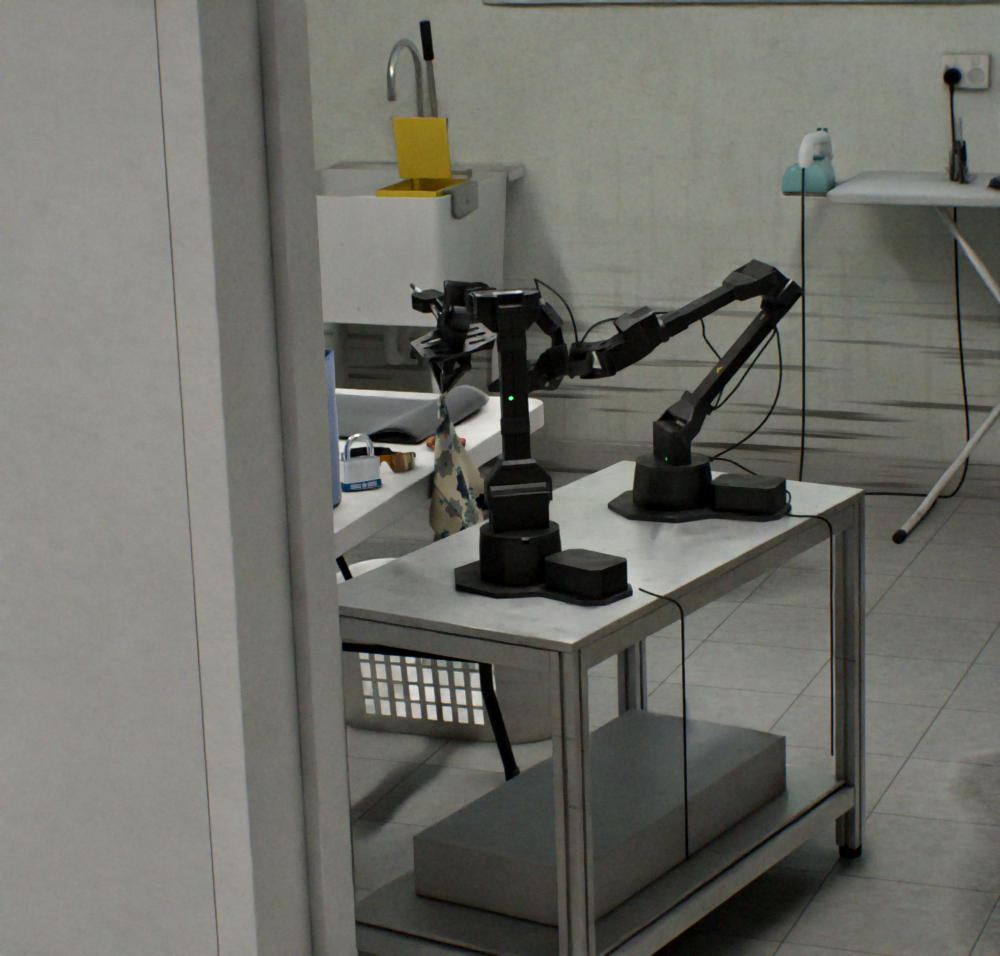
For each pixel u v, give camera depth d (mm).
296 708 1794
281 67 1689
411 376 7593
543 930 4116
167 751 1749
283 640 1769
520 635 3864
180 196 1644
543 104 7243
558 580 4028
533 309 4063
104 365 1694
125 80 1638
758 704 5535
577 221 7290
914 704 5500
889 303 7022
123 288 1675
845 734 4680
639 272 7260
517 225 7358
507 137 7305
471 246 7004
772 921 4478
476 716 5515
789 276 7105
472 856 4183
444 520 4518
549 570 4036
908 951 4344
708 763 4508
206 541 1698
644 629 3993
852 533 4572
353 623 4035
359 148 7478
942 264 6944
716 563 4180
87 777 1778
